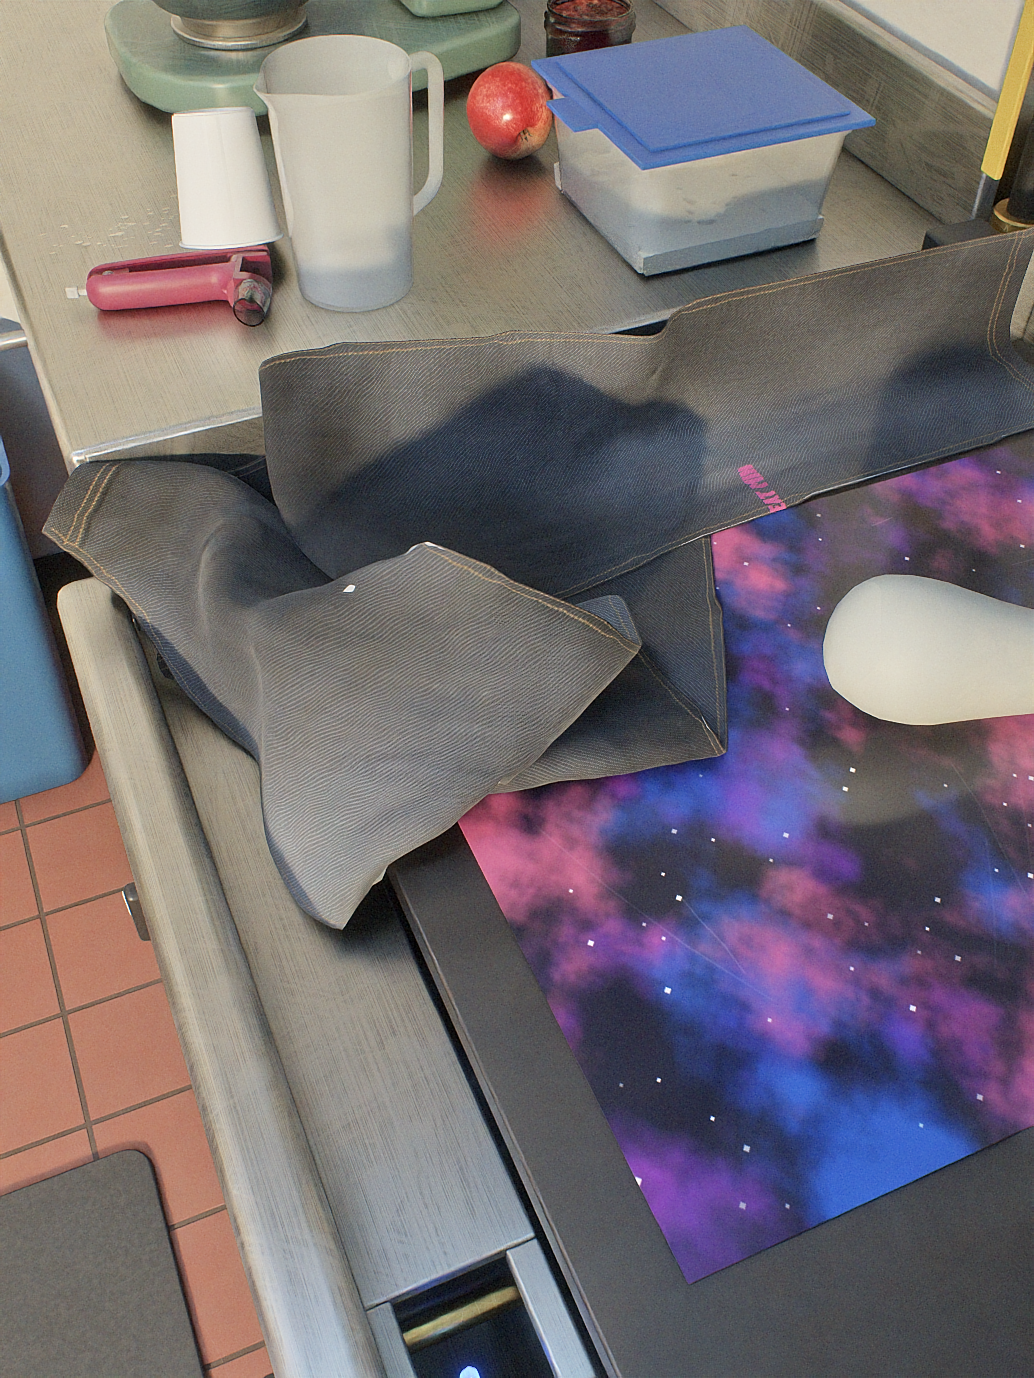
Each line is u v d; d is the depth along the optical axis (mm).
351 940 649
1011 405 891
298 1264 505
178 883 623
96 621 742
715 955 602
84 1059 1556
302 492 733
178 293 961
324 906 634
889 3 1101
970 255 870
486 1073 563
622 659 665
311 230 1051
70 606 751
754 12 1217
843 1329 494
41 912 1693
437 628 627
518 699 638
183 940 602
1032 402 893
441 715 635
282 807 649
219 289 965
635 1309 499
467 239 1043
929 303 886
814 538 799
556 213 1072
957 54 1045
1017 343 947
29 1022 1588
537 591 638
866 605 653
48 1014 1595
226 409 887
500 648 637
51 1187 1443
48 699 1705
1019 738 692
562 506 811
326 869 631
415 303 978
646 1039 573
